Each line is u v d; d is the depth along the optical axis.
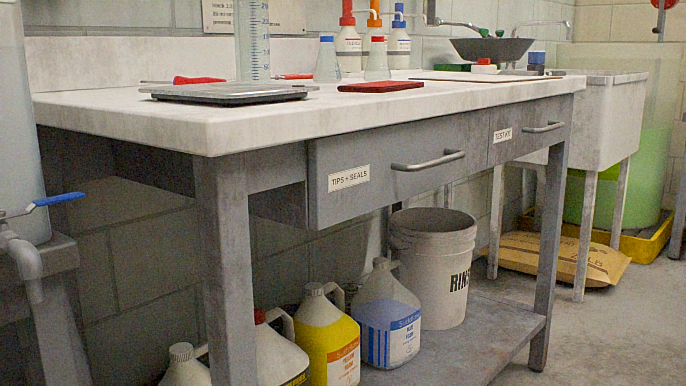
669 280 2.307
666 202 2.963
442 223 1.666
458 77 1.249
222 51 1.259
